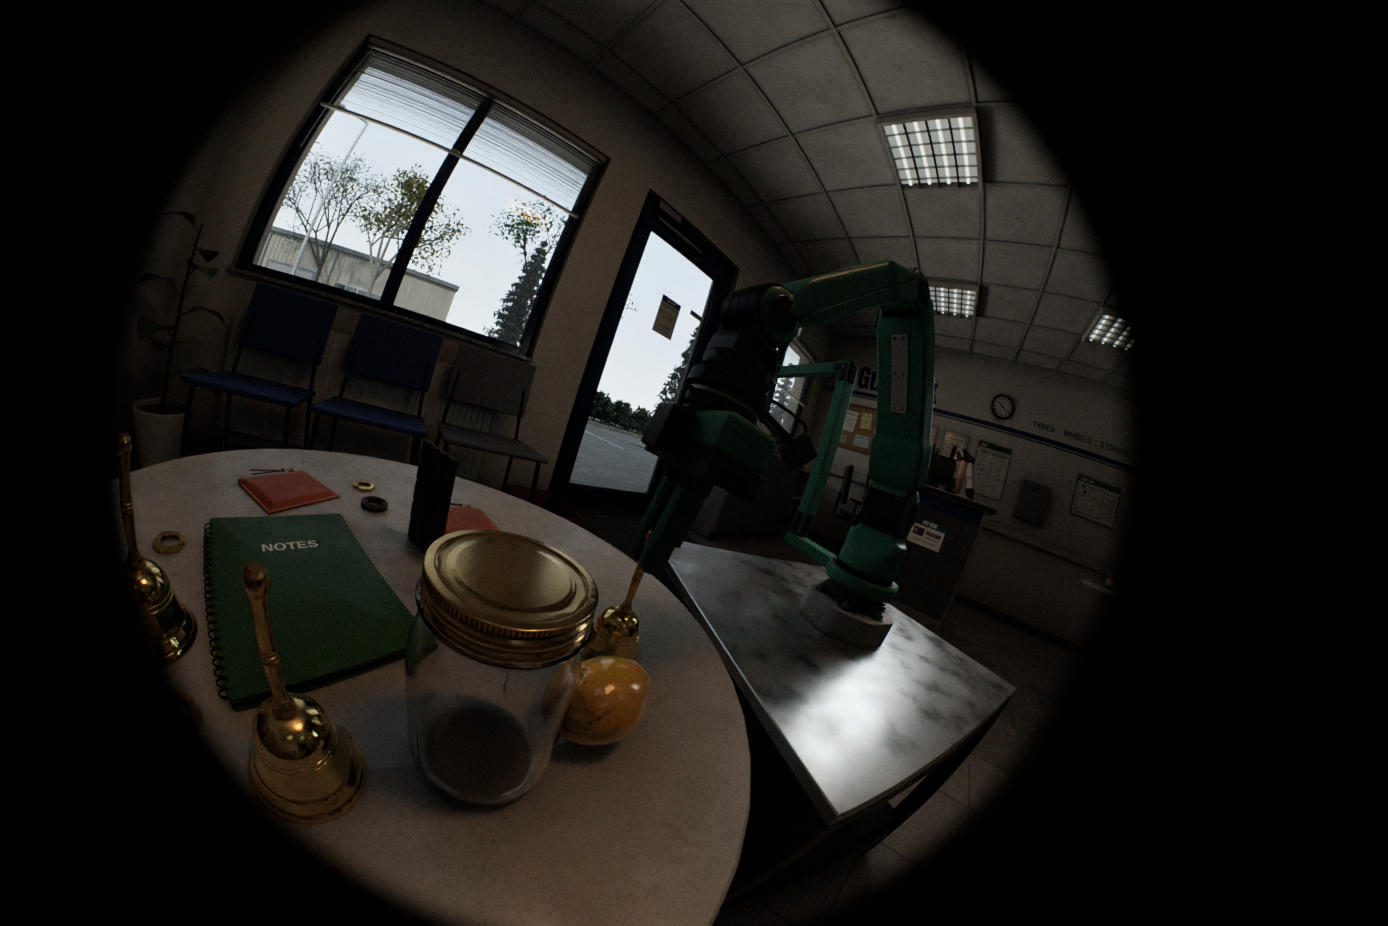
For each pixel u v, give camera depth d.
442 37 0.848
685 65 1.226
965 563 1.150
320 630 0.147
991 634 1.519
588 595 0.124
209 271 0.519
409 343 1.270
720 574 0.568
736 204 2.434
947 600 1.174
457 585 0.100
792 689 0.273
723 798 0.134
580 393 2.101
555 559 0.146
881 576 0.398
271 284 0.887
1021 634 1.521
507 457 1.857
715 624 0.388
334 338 1.098
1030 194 0.750
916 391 0.364
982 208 1.111
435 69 0.943
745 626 0.398
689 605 0.449
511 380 1.582
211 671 0.072
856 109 1.071
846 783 0.146
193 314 0.655
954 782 0.383
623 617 0.256
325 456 0.419
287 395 0.766
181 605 0.078
